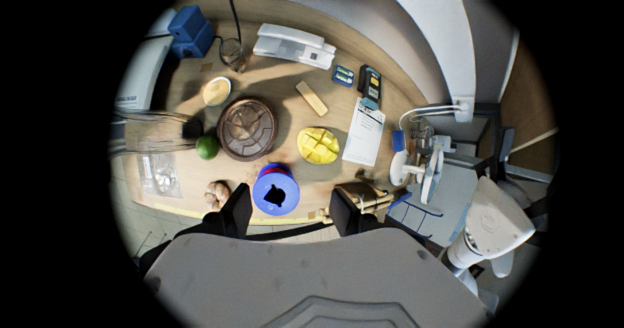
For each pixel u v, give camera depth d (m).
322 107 0.273
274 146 0.244
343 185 0.359
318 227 0.447
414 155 0.620
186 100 0.099
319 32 0.193
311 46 0.186
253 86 0.187
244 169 0.217
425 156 0.691
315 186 0.315
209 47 0.084
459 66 0.103
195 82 0.100
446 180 1.018
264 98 0.208
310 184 0.307
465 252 0.064
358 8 0.112
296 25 0.160
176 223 0.395
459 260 0.072
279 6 0.088
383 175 0.458
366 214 0.074
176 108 0.086
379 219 0.646
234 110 0.171
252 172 0.228
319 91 0.267
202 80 0.110
